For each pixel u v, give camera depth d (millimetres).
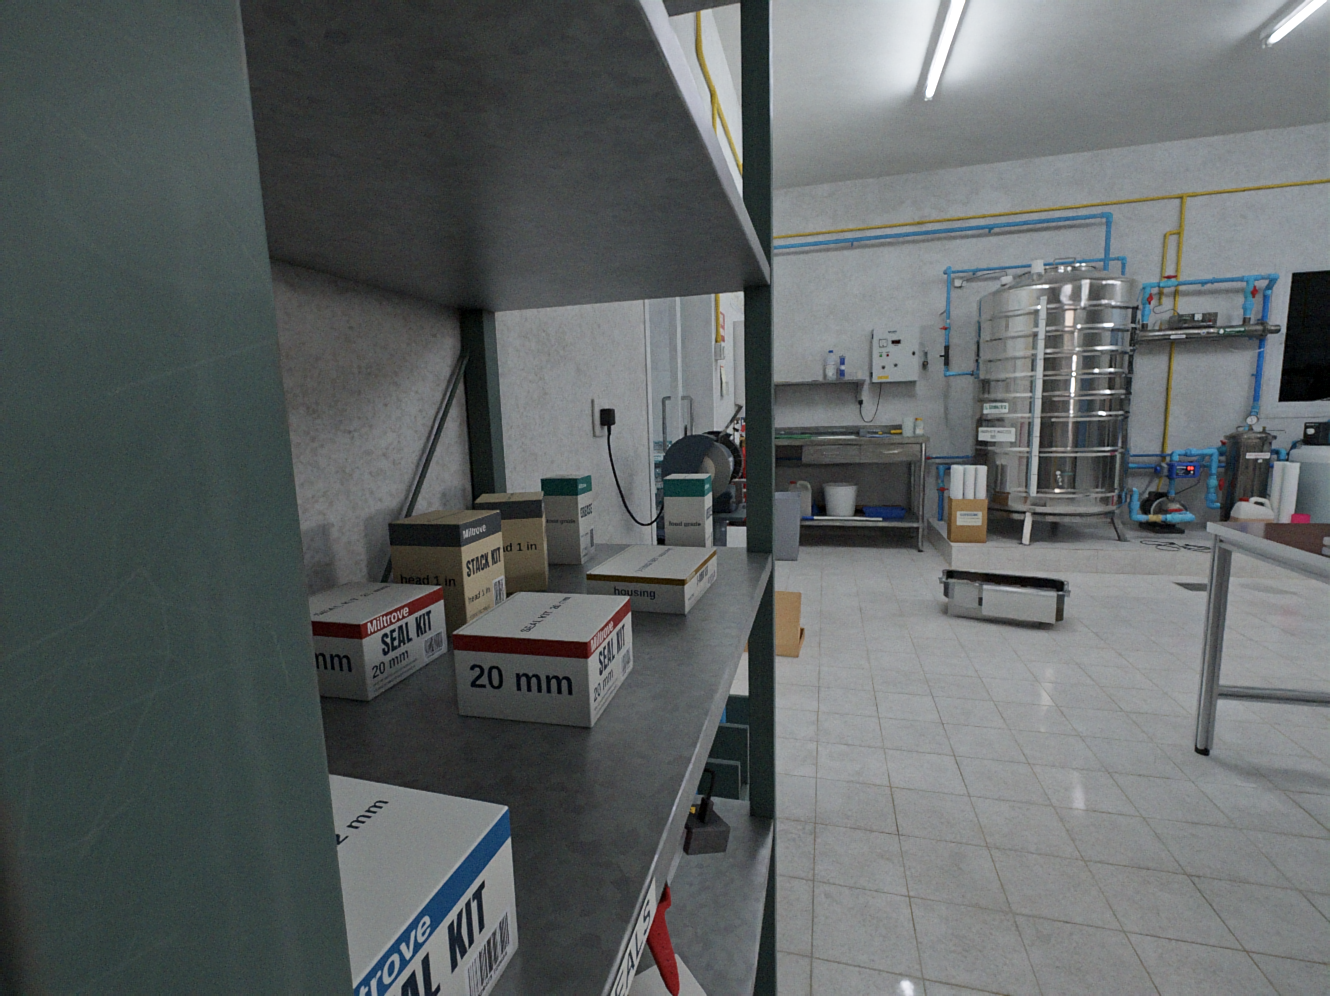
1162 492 4315
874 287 4935
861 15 2814
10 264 51
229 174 70
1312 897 1332
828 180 4850
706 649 485
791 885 1412
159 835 63
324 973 84
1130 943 1235
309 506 623
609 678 401
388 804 213
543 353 1135
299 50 251
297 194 408
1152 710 2148
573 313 1268
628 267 642
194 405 66
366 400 699
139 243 61
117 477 59
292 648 79
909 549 4647
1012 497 4056
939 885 1398
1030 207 4583
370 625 414
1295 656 2551
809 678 2488
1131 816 1608
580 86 285
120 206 59
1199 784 1731
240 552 72
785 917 1323
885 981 1169
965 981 1164
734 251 591
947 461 4980
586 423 1341
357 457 686
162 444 63
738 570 721
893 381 4858
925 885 1399
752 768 853
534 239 530
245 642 72
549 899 239
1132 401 3906
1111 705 2192
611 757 337
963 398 4884
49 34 54
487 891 198
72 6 55
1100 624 2981
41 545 53
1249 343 4361
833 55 3127
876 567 4161
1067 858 1469
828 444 5056
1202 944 1227
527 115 311
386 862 185
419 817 206
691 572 586
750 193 747
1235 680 2354
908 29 2930
